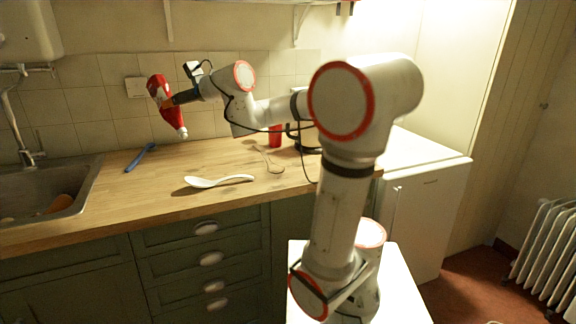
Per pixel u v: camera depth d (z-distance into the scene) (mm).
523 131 1661
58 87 1176
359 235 696
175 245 1012
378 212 1336
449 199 1487
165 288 1067
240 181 1094
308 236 1256
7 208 1167
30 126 1191
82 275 925
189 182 1028
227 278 1174
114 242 931
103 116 1278
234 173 1153
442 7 1578
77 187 1239
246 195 1004
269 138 1384
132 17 1186
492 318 1566
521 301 1664
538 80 1528
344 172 458
